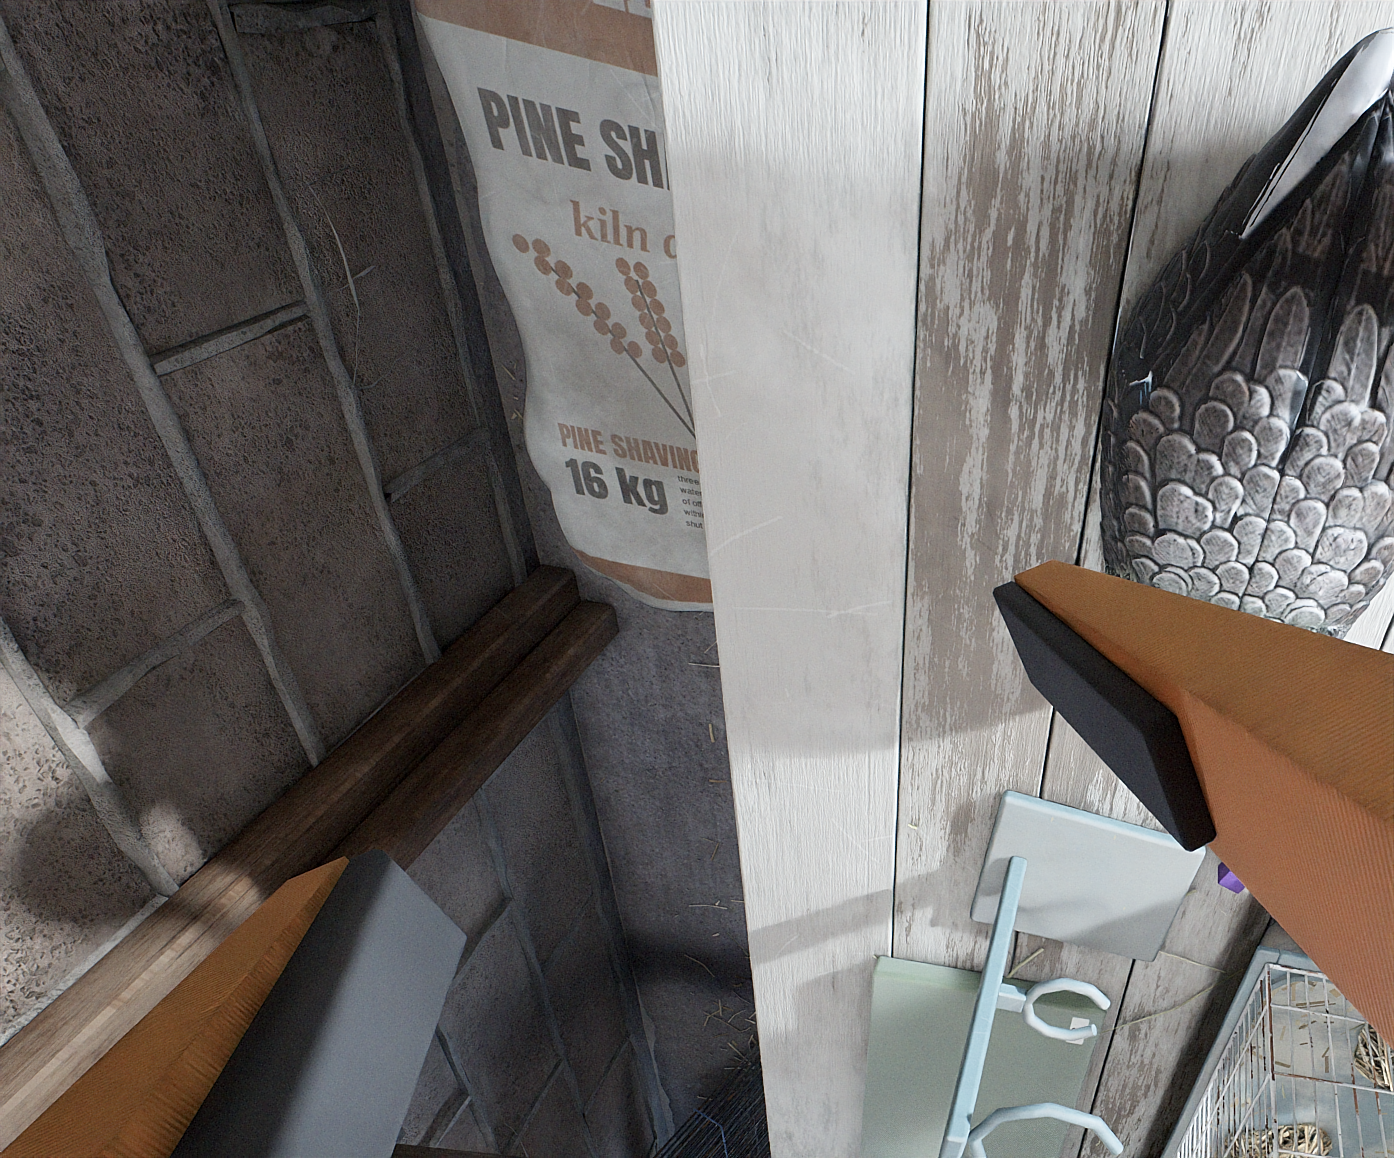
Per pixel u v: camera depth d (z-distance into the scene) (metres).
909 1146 0.947
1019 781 0.680
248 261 0.854
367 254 0.982
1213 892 0.758
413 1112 1.325
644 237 0.912
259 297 0.871
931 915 0.766
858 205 0.450
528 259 0.921
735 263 0.464
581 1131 1.860
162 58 0.753
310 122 0.891
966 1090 0.564
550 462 1.050
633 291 0.941
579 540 1.107
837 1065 0.892
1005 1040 0.840
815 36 0.410
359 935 0.057
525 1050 1.592
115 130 0.729
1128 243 0.472
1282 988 0.832
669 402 1.010
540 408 1.016
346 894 0.058
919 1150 0.952
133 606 0.812
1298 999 0.843
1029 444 0.526
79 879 0.810
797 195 0.447
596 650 1.394
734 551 0.561
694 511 1.087
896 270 0.468
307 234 0.909
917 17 0.407
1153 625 0.055
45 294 0.706
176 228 0.787
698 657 1.486
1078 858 0.714
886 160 0.439
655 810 1.683
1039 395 0.509
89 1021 0.797
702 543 1.112
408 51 0.984
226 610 0.895
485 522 1.244
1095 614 0.060
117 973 0.829
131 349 0.768
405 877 0.064
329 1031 0.050
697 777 1.639
